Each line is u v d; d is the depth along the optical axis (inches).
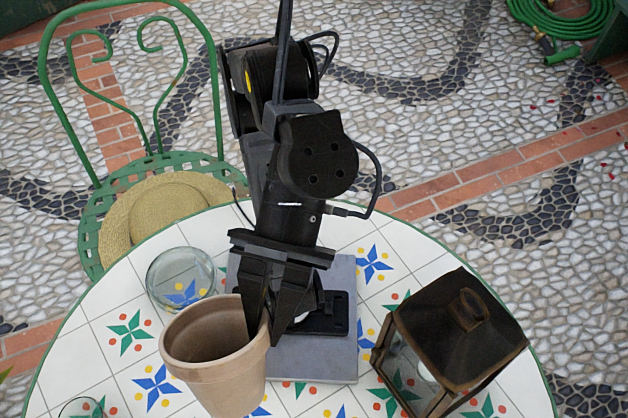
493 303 31.54
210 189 57.57
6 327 69.28
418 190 79.24
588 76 89.55
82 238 55.13
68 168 80.28
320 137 20.03
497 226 76.66
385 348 34.72
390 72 89.62
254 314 23.90
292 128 19.87
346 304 39.72
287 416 37.12
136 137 83.00
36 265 73.18
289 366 38.01
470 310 29.59
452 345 29.79
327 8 96.27
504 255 74.61
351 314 39.79
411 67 90.16
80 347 39.15
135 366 38.56
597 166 81.49
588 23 94.60
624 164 81.69
